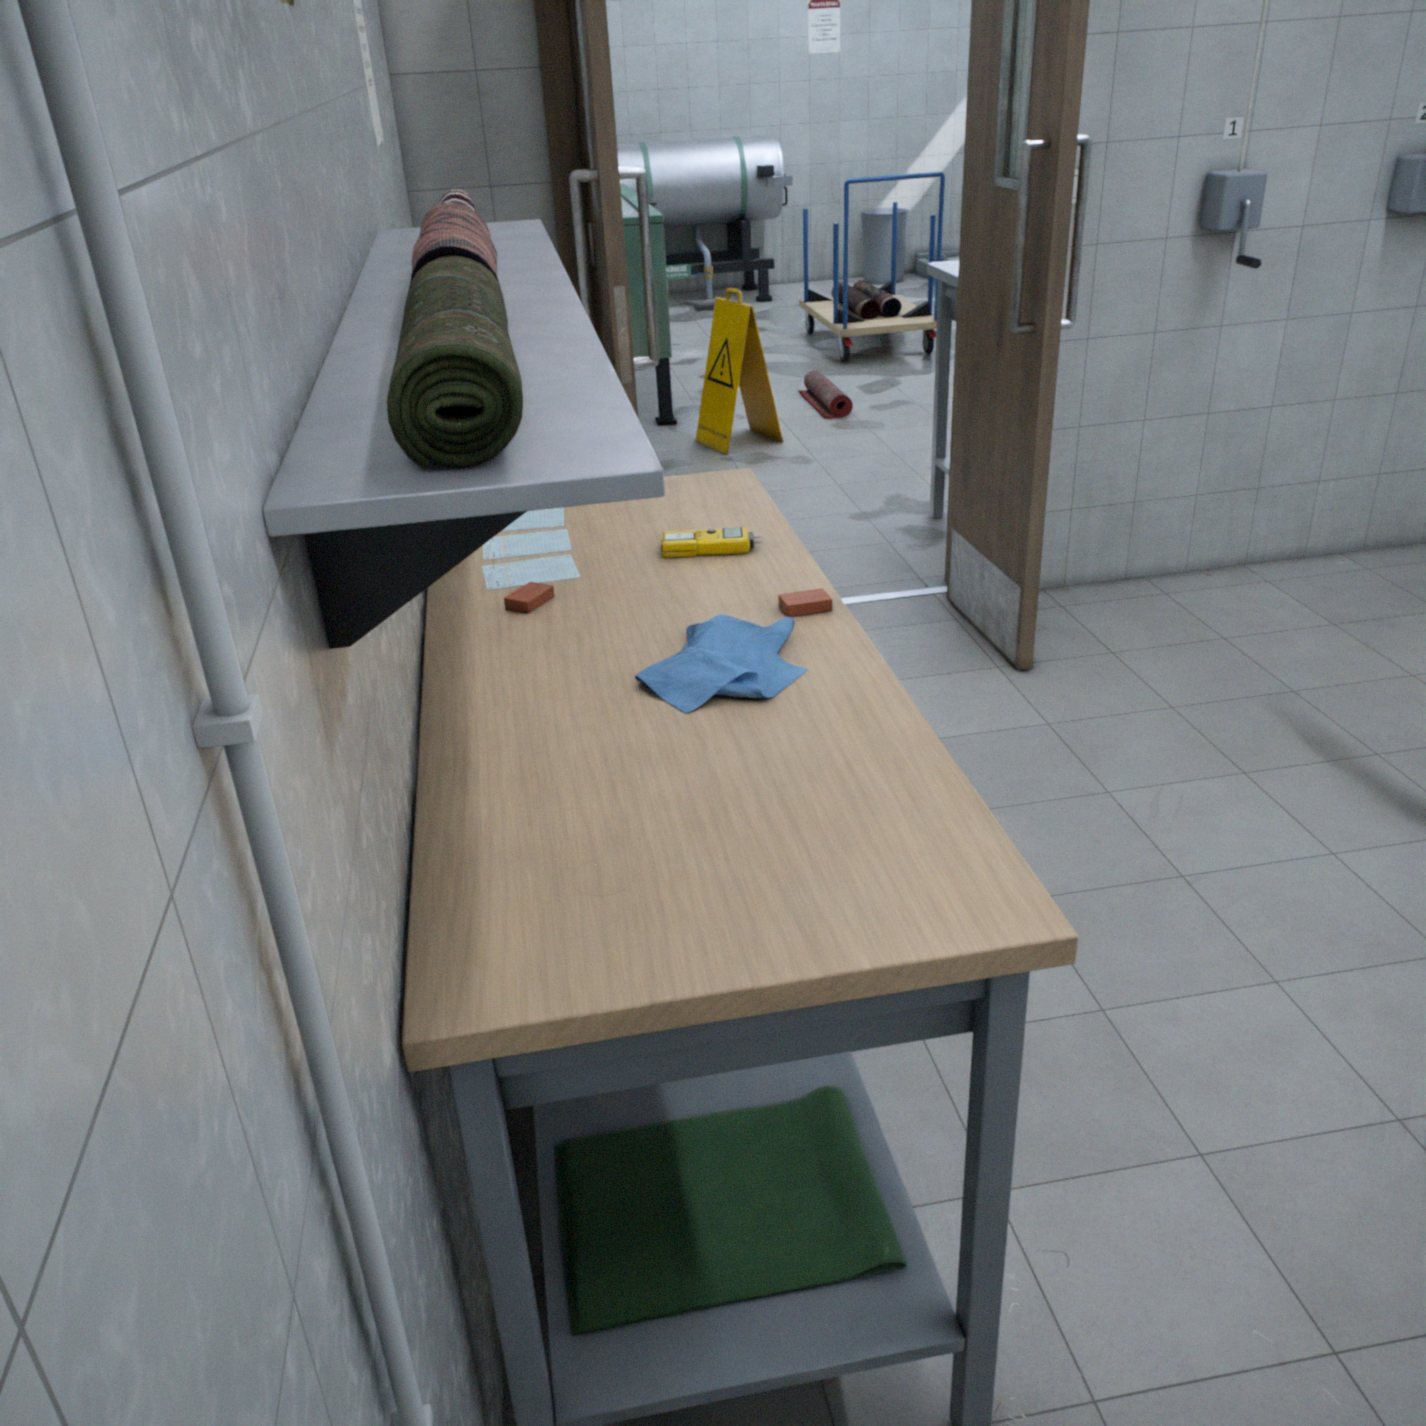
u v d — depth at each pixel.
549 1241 1.610
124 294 0.498
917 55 8.260
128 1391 0.414
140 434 0.526
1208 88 3.276
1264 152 3.378
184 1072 0.508
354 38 2.058
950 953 1.151
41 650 0.416
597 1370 1.453
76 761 0.434
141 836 0.491
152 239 0.625
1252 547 3.937
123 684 0.493
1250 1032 2.157
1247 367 3.654
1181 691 3.245
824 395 5.759
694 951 1.170
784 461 5.149
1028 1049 2.144
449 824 1.383
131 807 0.484
